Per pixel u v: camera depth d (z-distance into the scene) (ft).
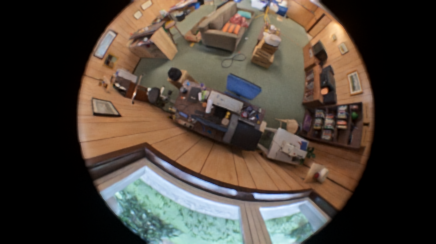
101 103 0.992
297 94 6.398
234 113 3.896
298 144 3.897
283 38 6.544
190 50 6.474
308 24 5.127
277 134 3.910
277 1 3.811
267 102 6.377
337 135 2.674
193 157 2.142
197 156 2.287
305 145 3.875
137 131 1.726
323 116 4.146
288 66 6.454
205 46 6.481
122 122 1.495
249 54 6.463
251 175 2.216
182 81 4.266
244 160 3.272
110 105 1.492
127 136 1.253
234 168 2.377
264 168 2.973
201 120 2.709
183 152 2.150
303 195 1.344
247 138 3.339
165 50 5.080
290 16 6.167
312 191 1.327
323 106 4.164
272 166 3.400
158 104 6.371
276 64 6.451
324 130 3.721
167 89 6.396
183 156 1.966
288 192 1.445
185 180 1.367
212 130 3.881
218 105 3.852
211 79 6.409
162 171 1.347
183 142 2.747
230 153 3.535
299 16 4.898
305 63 6.030
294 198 1.346
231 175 1.956
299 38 6.583
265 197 1.357
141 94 4.833
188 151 2.332
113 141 0.770
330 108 3.615
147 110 3.960
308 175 2.043
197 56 6.457
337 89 3.182
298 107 6.374
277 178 2.303
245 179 1.932
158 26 2.972
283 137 3.906
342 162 1.593
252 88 3.279
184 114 3.705
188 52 6.470
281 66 6.449
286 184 1.935
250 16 4.870
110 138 0.737
